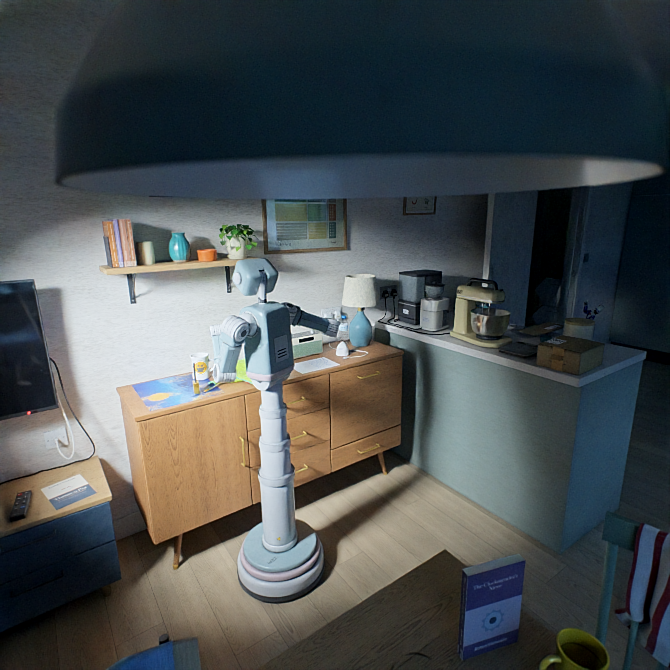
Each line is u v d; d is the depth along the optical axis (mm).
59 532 1748
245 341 1774
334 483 2741
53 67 1780
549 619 1818
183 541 2277
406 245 3057
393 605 1004
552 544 2175
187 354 2323
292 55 132
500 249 3236
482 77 134
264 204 2380
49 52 1764
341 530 2333
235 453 2111
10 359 1802
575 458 2037
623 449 2348
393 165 439
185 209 2171
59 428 2050
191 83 140
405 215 2996
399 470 2869
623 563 2100
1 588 1674
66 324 1981
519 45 137
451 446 2622
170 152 146
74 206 1910
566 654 847
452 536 2279
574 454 2021
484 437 2409
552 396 2046
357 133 132
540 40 141
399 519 2410
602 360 2068
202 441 2000
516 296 3675
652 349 4784
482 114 135
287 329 1804
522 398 2176
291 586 1896
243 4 142
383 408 2630
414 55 131
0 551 1628
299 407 2273
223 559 2153
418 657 888
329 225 2653
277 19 137
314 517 2437
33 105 1768
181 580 2036
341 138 133
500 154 138
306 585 1936
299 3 138
